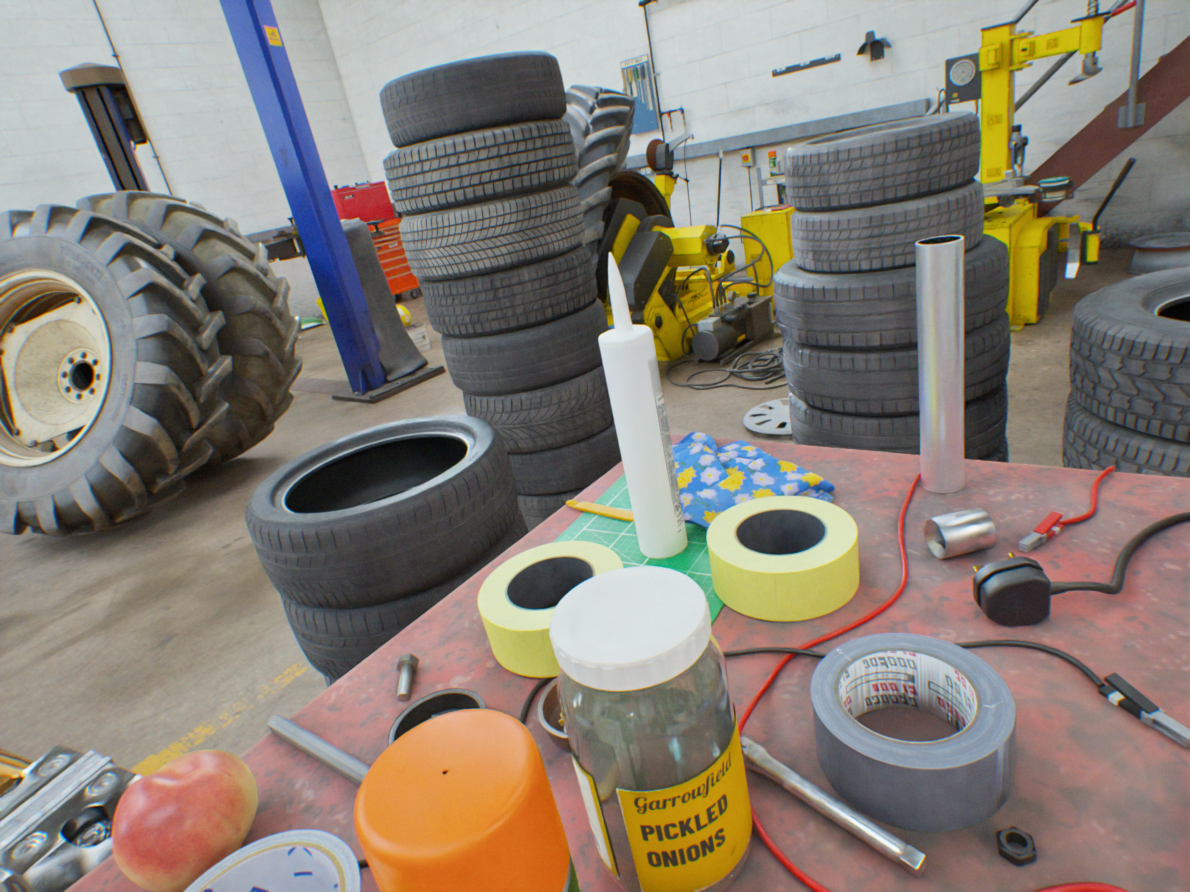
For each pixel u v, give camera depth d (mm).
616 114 4037
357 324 4864
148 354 3136
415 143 2145
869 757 396
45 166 6795
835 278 1962
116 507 3307
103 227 3284
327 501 2030
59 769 1104
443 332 2367
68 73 5808
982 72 3922
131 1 7189
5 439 3394
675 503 695
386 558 1526
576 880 267
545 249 2216
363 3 8185
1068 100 4632
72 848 984
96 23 6988
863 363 1997
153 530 3460
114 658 2438
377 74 8518
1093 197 4757
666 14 6046
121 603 2809
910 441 2054
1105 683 470
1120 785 403
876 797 405
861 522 703
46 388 3532
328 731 573
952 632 540
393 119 2141
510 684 583
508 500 1748
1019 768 425
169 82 7515
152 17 7340
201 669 2274
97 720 2131
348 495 2073
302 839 407
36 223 3289
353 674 635
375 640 1605
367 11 8198
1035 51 3674
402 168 2144
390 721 569
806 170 1974
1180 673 465
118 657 2439
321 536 1500
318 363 6444
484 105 2035
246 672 2211
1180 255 3998
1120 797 397
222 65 7890
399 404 4677
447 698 557
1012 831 383
